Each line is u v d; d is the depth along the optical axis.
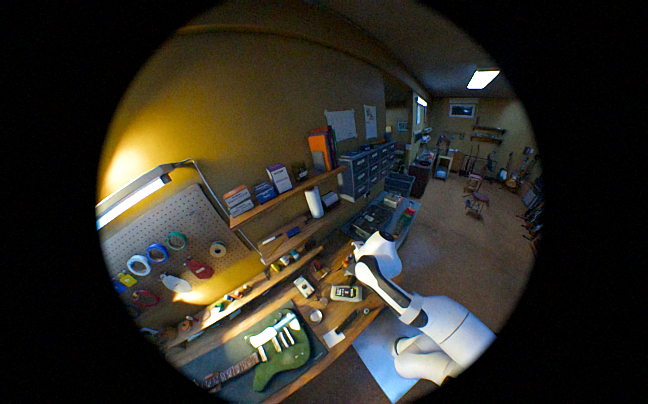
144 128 0.185
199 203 0.391
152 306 0.244
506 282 0.567
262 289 0.633
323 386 0.494
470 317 0.105
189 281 0.410
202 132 0.332
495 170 1.962
